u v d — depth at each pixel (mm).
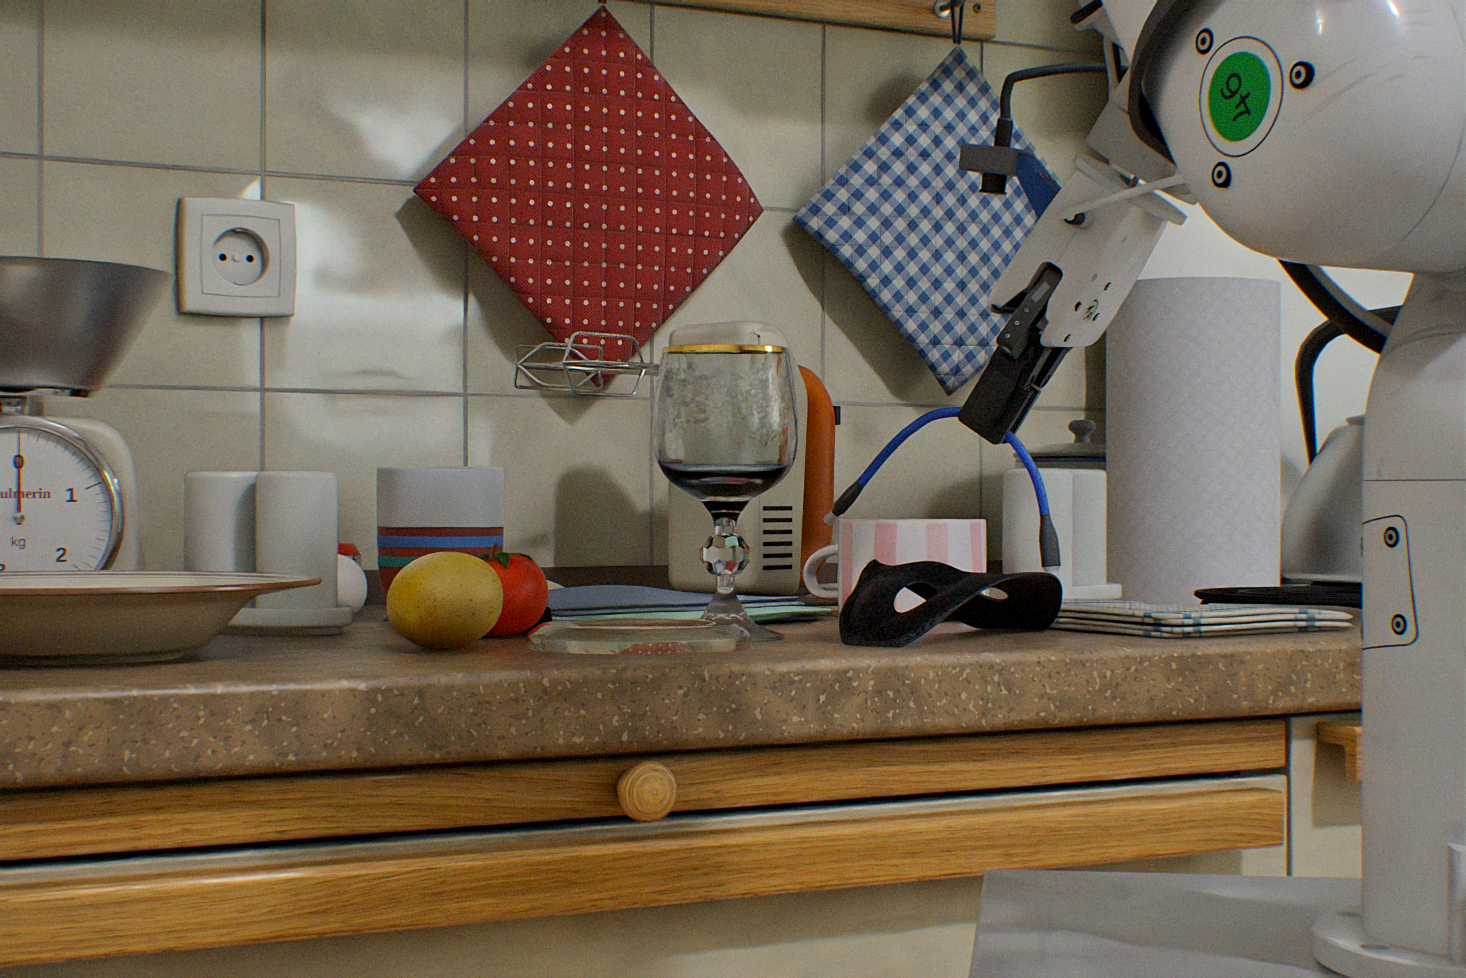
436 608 1091
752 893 1039
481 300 1637
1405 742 698
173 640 1034
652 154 1655
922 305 1766
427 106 1617
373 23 1598
